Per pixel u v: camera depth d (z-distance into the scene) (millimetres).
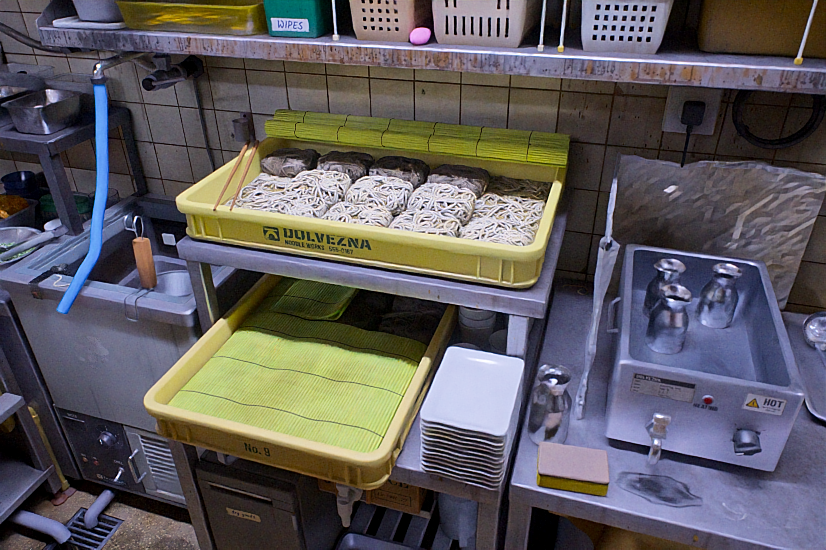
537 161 1197
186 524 1612
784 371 894
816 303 1278
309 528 1244
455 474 930
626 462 957
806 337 1193
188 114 1524
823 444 982
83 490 1709
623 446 984
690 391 884
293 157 1296
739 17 913
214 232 1099
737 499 896
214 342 1166
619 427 955
